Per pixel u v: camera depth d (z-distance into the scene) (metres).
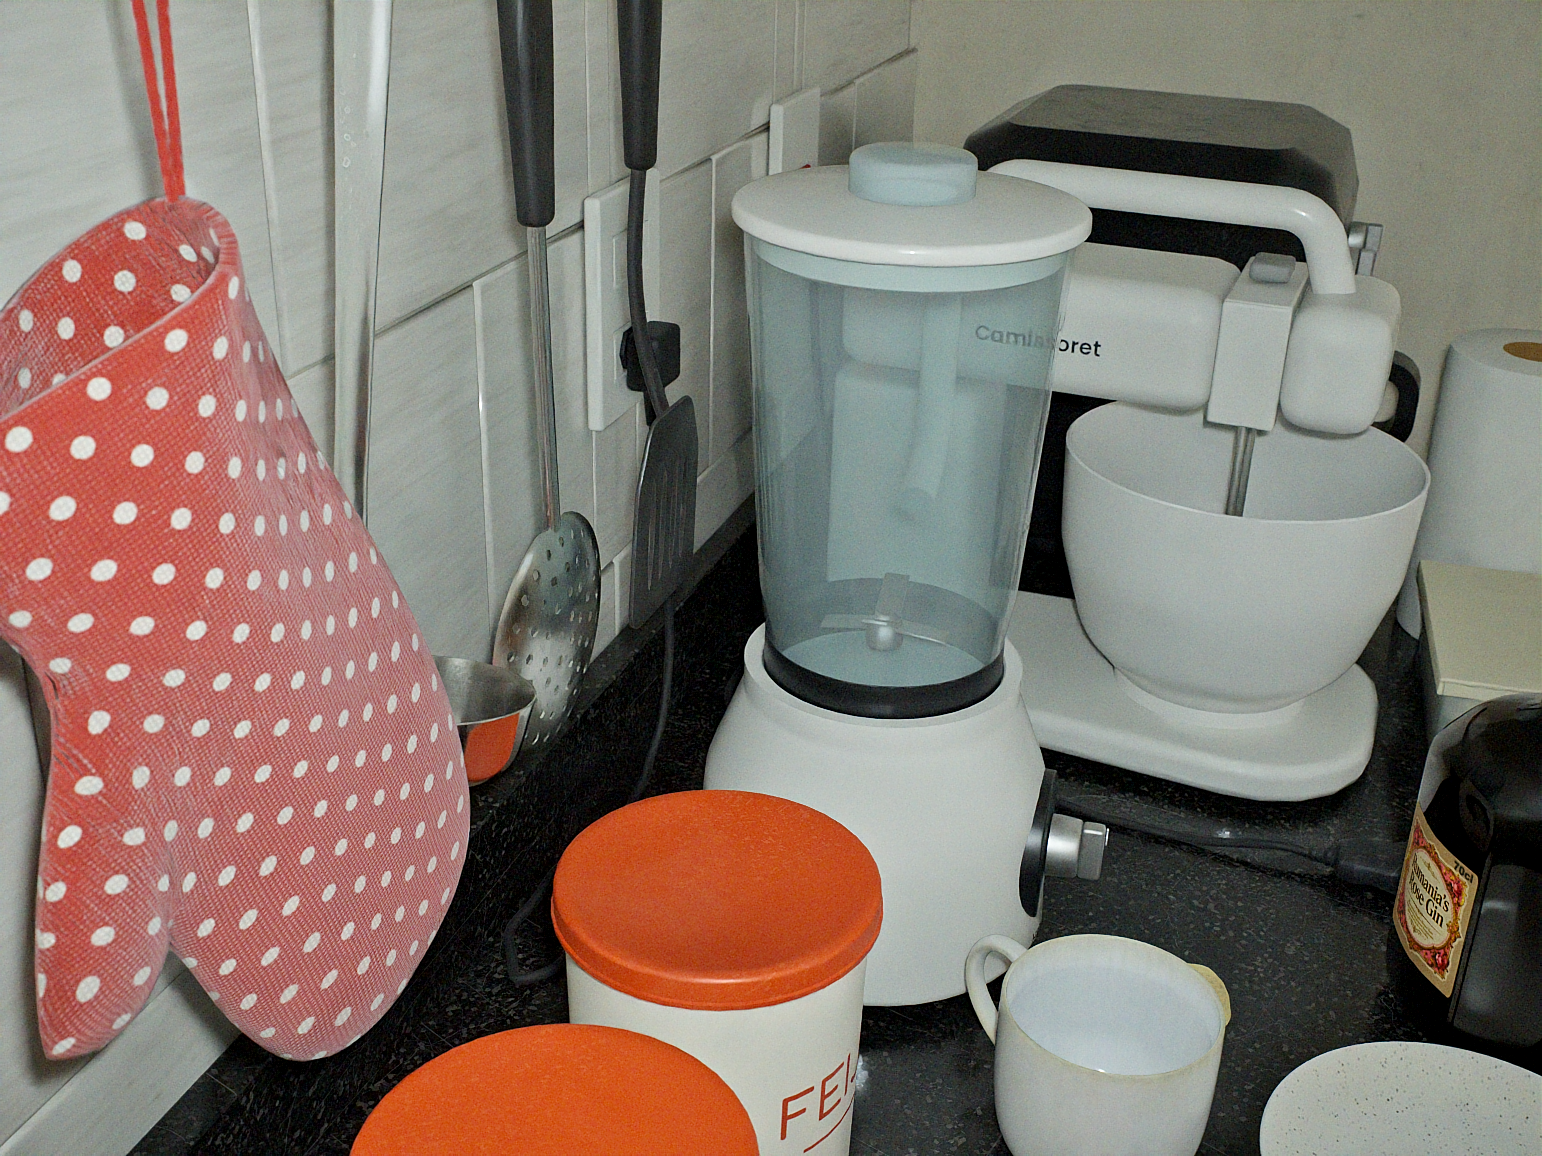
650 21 0.711
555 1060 0.550
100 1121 0.618
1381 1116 0.755
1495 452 1.108
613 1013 0.612
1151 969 0.744
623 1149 0.516
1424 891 0.793
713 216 1.062
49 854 0.432
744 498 1.210
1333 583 0.930
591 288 0.892
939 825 0.777
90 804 0.433
